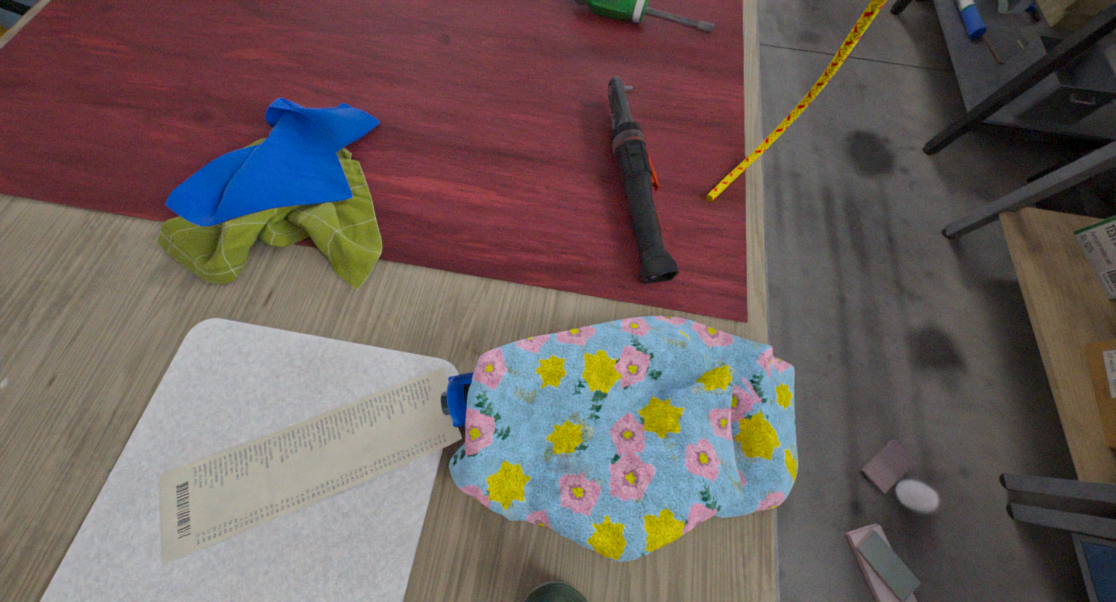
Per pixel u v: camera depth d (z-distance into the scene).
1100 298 1.059
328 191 0.370
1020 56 1.318
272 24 0.474
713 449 0.270
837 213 1.353
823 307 1.220
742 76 0.462
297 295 0.347
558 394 0.278
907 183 1.410
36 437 0.298
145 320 0.335
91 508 0.278
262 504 0.281
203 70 0.442
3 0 0.924
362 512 0.282
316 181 0.369
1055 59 1.088
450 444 0.299
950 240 1.325
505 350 0.277
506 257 0.364
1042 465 1.062
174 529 0.274
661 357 0.296
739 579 0.276
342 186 0.377
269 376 0.316
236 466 0.290
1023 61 1.306
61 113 0.414
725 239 0.378
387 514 0.282
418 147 0.410
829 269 1.270
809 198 1.374
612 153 0.414
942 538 0.990
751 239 0.381
